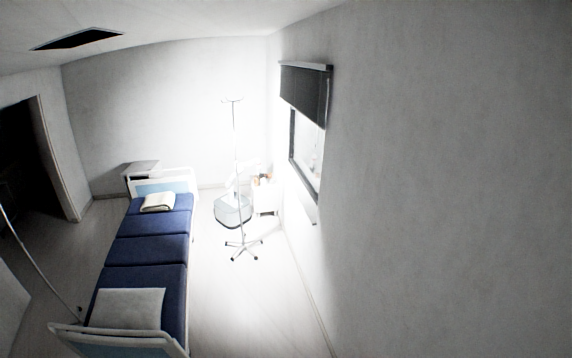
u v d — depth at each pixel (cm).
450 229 66.0
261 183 334.0
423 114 74.0
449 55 57.0
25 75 170.7
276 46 271.3
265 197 335.4
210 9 128.1
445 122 64.7
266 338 192.2
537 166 35.4
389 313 99.8
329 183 164.4
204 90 343.3
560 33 21.1
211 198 398.3
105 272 164.2
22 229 264.0
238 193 256.1
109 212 343.3
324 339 191.3
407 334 84.8
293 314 216.8
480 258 53.3
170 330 131.0
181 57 309.4
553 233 30.6
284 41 234.5
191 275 253.3
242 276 258.6
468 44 48.9
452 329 60.4
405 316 87.6
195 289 236.5
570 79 22.6
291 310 221.1
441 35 57.6
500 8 34.4
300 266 262.0
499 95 43.5
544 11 22.8
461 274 60.2
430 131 71.9
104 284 153.1
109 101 305.1
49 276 204.2
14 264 196.6
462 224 60.9
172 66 311.9
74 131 304.7
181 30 207.4
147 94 320.3
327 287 182.7
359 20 100.1
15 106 312.0
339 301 160.0
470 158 56.7
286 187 292.7
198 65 322.4
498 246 47.2
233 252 291.6
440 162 69.1
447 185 66.8
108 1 69.4
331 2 111.1
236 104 367.2
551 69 26.8
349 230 140.2
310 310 221.1
